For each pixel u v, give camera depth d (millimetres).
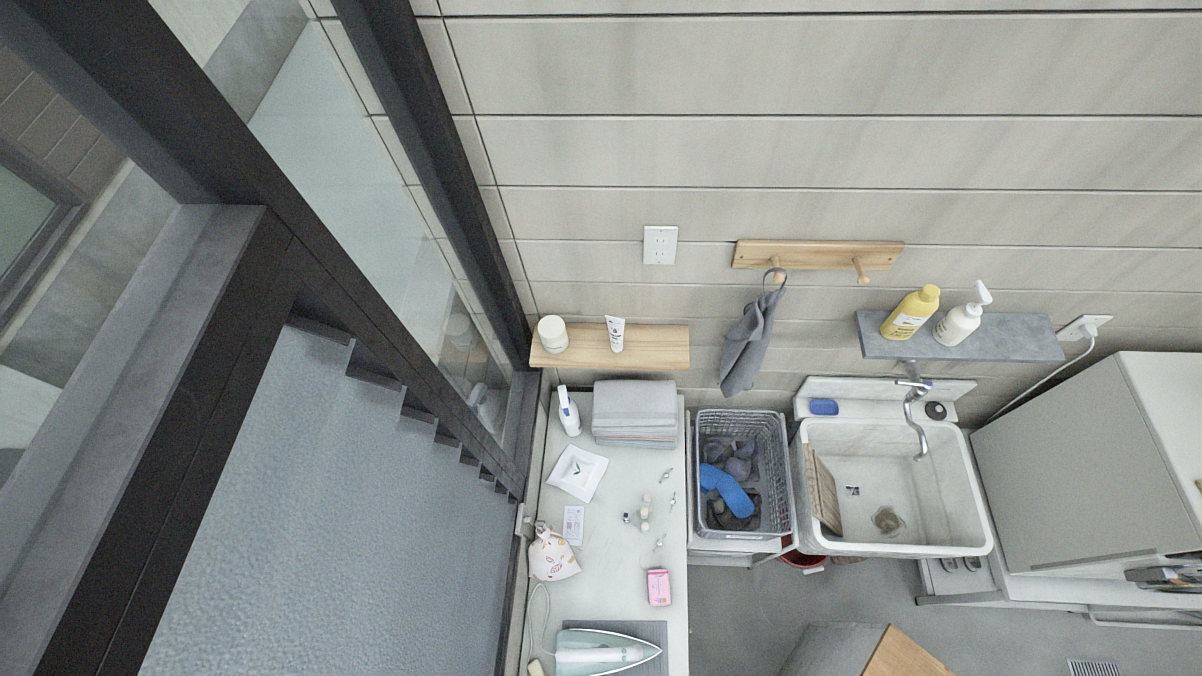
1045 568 1481
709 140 845
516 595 1336
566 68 745
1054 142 819
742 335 1243
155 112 352
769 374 1616
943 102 766
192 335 366
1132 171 863
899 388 1612
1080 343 1365
